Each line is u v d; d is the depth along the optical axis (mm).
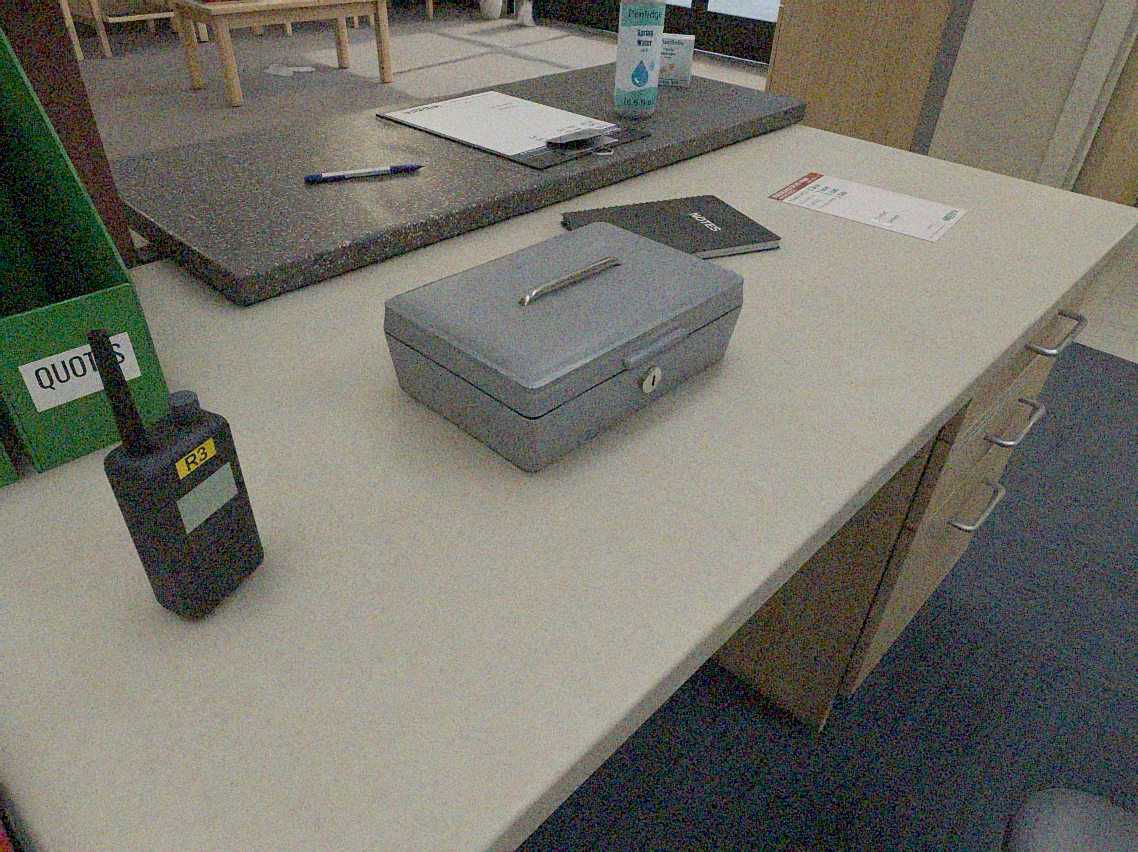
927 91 2148
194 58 4145
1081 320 982
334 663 417
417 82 4538
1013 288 825
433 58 5073
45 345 499
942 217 985
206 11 3715
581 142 1057
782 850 1077
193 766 368
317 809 354
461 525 506
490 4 6241
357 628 436
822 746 1206
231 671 411
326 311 731
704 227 901
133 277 773
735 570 482
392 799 359
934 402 643
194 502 401
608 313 572
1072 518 1656
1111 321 2401
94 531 490
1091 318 2412
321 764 371
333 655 421
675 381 636
